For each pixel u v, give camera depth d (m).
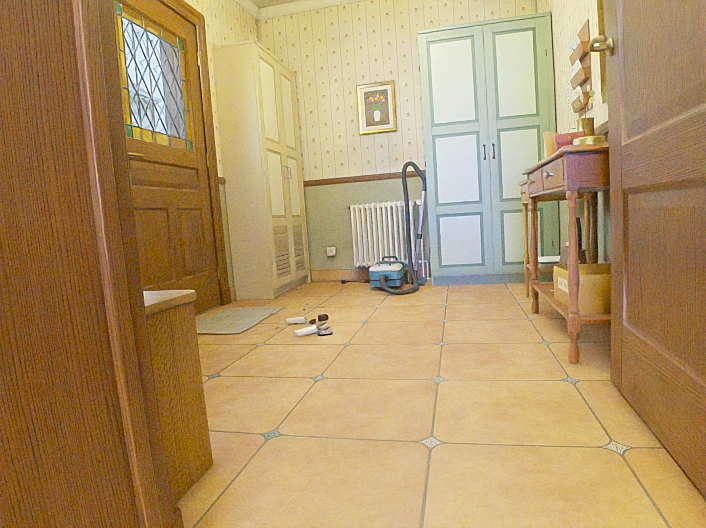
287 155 3.976
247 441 1.209
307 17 4.129
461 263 3.561
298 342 2.205
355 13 4.026
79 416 0.533
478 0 3.776
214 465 1.092
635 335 1.183
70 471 0.514
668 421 0.976
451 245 3.561
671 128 0.908
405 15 3.929
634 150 1.130
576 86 2.575
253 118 3.425
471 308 2.702
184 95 3.270
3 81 0.451
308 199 4.350
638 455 0.990
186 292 1.017
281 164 3.820
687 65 0.825
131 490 0.611
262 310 3.093
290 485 0.987
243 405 1.461
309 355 1.974
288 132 4.006
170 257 2.852
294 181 4.108
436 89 3.437
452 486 0.941
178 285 2.904
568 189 1.546
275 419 1.339
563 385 1.431
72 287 0.533
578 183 1.534
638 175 1.113
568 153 1.530
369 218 4.092
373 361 1.829
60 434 0.504
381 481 0.980
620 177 1.251
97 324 0.570
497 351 1.838
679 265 0.913
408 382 1.567
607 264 1.956
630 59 1.123
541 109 3.281
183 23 3.048
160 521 0.647
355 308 2.959
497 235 3.468
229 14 3.710
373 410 1.356
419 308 2.813
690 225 0.856
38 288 0.487
